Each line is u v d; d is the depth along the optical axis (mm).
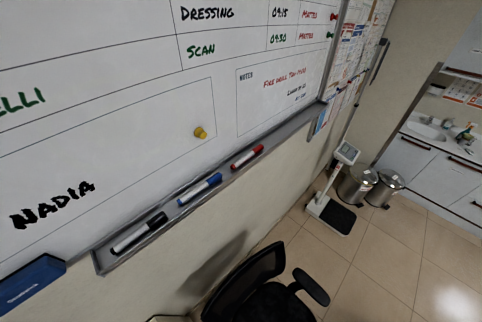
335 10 529
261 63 409
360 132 1817
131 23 195
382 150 1718
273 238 1723
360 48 949
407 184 1899
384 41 836
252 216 1019
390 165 1963
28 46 142
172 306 869
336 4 514
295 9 391
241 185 697
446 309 1145
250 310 956
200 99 339
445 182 1581
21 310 267
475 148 1447
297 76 565
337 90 948
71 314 366
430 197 1755
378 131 1663
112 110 233
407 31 1127
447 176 1545
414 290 1271
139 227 342
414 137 1638
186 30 248
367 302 1247
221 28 287
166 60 252
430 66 1127
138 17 197
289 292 1024
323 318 1197
